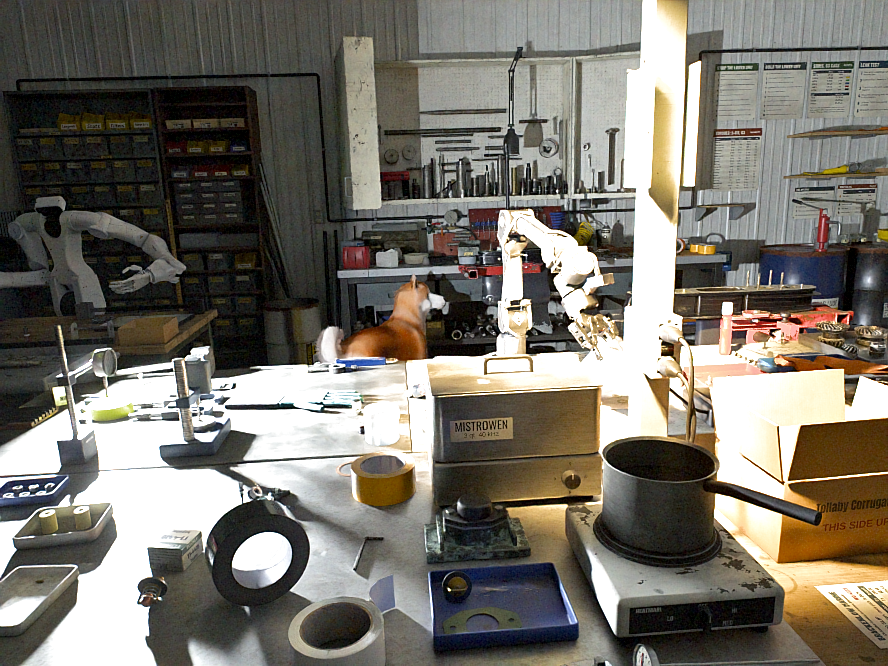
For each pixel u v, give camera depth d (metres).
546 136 4.761
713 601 0.734
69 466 1.290
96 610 0.840
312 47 4.540
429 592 0.848
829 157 4.998
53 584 0.894
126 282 2.999
